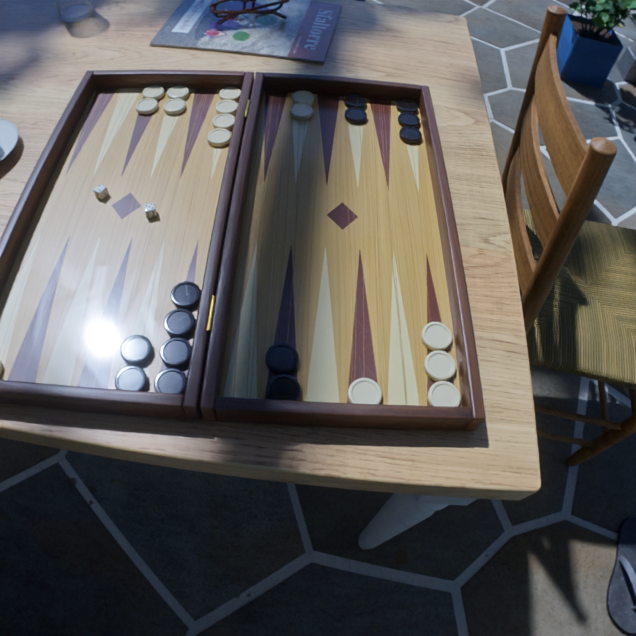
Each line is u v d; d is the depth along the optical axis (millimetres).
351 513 1122
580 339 868
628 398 1331
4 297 477
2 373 435
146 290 495
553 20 668
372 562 1069
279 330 484
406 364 476
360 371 468
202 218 548
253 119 605
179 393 435
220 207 526
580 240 995
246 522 1092
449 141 661
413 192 594
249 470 428
